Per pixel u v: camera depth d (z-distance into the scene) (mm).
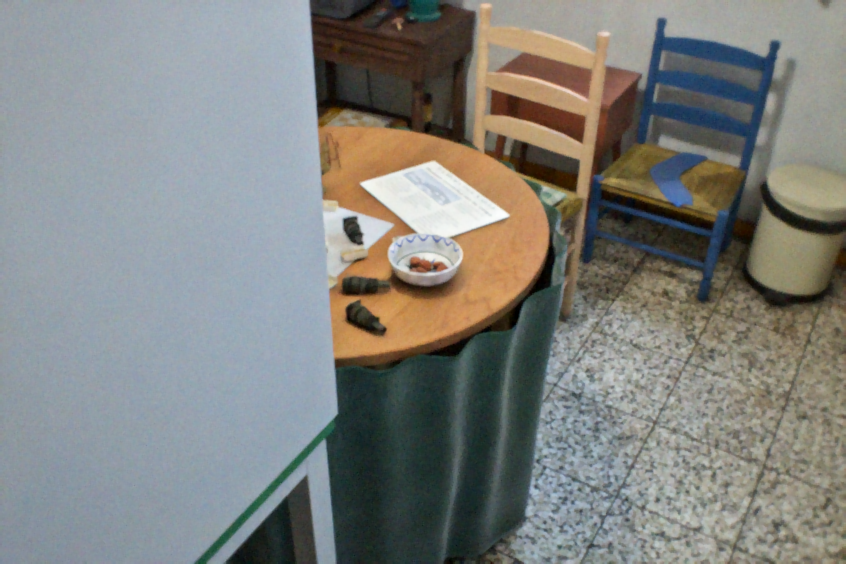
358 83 3760
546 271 1962
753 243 2891
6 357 617
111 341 708
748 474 2219
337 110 3643
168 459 826
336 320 1520
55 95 584
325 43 3182
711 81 2802
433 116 3639
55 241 624
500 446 1743
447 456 1625
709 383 2508
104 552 784
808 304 2832
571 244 2578
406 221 1790
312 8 3142
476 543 1922
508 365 1592
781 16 2703
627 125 3001
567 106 2384
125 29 619
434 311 1544
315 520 1194
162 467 822
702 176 2868
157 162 690
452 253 1646
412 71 3038
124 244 687
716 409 2418
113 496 771
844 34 2631
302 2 788
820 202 2625
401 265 1640
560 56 2322
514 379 1709
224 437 900
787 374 2543
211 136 737
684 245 3123
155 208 705
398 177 1946
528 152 3479
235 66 736
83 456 720
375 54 3087
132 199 679
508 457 1827
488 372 1577
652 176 2838
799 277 2780
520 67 2957
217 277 806
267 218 847
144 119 663
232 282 829
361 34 3072
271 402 962
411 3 3070
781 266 2786
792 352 2627
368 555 1763
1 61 540
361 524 1701
